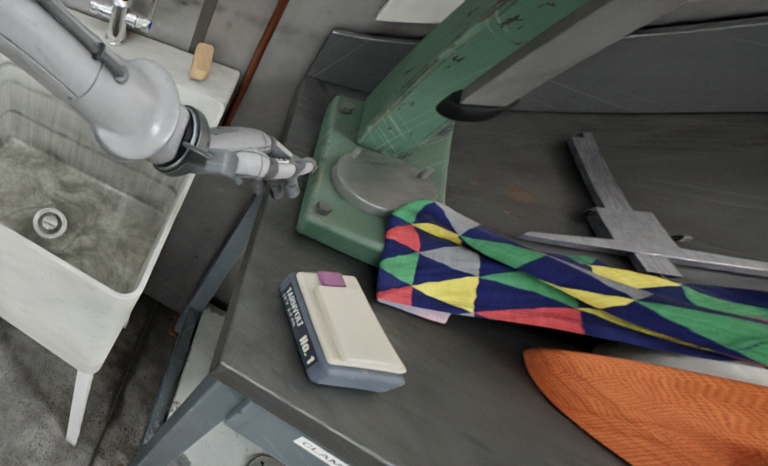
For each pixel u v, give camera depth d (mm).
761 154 668
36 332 854
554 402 488
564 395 487
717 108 704
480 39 540
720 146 677
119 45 919
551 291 501
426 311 526
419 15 692
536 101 723
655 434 472
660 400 482
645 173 657
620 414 478
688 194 638
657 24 689
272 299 535
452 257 526
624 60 689
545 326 494
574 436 475
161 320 1512
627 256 584
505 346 518
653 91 702
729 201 631
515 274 508
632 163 667
